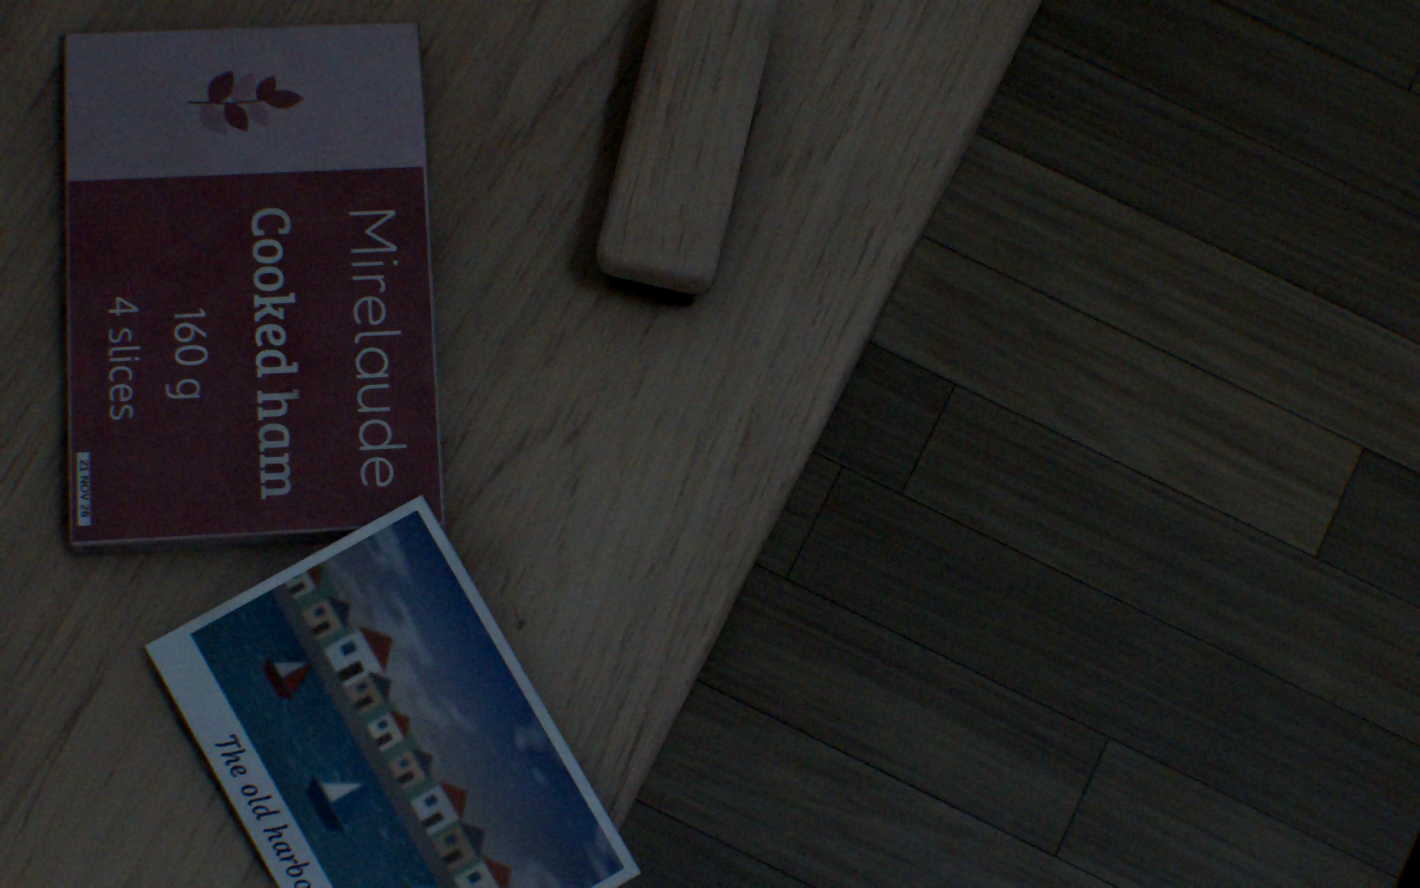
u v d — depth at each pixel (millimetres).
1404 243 1496
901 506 1428
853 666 1401
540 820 895
